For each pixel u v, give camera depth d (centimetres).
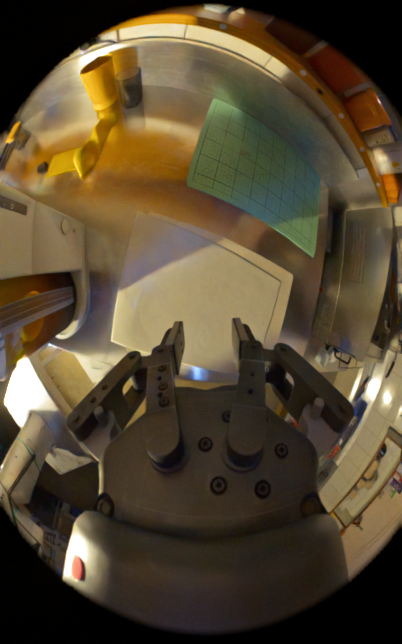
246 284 36.7
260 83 15.0
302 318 45.4
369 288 35.0
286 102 17.4
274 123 26.0
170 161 26.6
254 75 13.2
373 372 102.9
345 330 45.0
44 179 16.2
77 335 28.9
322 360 71.7
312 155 30.0
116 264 28.8
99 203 24.5
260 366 6.7
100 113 16.5
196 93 21.9
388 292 43.0
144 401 133.0
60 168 17.6
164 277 31.5
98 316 29.7
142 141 23.4
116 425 5.8
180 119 23.9
